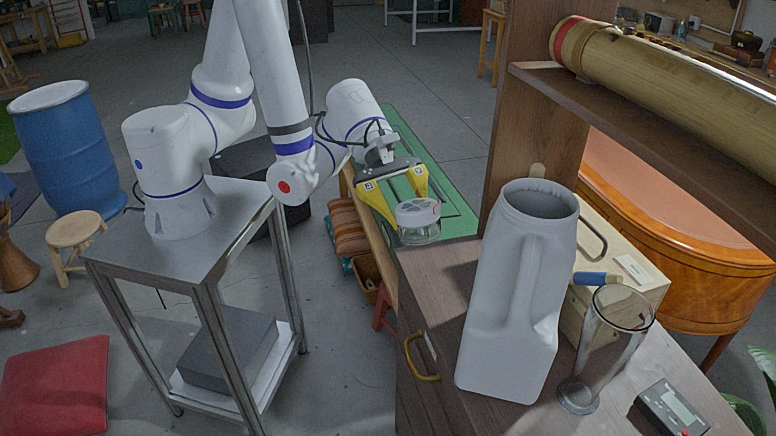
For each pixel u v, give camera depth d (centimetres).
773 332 167.4
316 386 155.2
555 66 73.3
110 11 790.9
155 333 172.6
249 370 135.1
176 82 442.4
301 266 208.6
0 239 177.6
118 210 243.4
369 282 198.1
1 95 450.8
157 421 140.1
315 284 198.7
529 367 58.8
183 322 178.2
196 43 587.8
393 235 136.8
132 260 96.9
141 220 110.0
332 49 535.6
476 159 297.3
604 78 60.1
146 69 490.6
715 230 106.4
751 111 39.6
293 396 151.5
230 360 108.4
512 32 71.5
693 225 108.3
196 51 549.1
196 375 132.0
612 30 60.1
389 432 140.7
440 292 84.4
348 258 202.1
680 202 117.5
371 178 86.7
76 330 171.1
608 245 75.8
